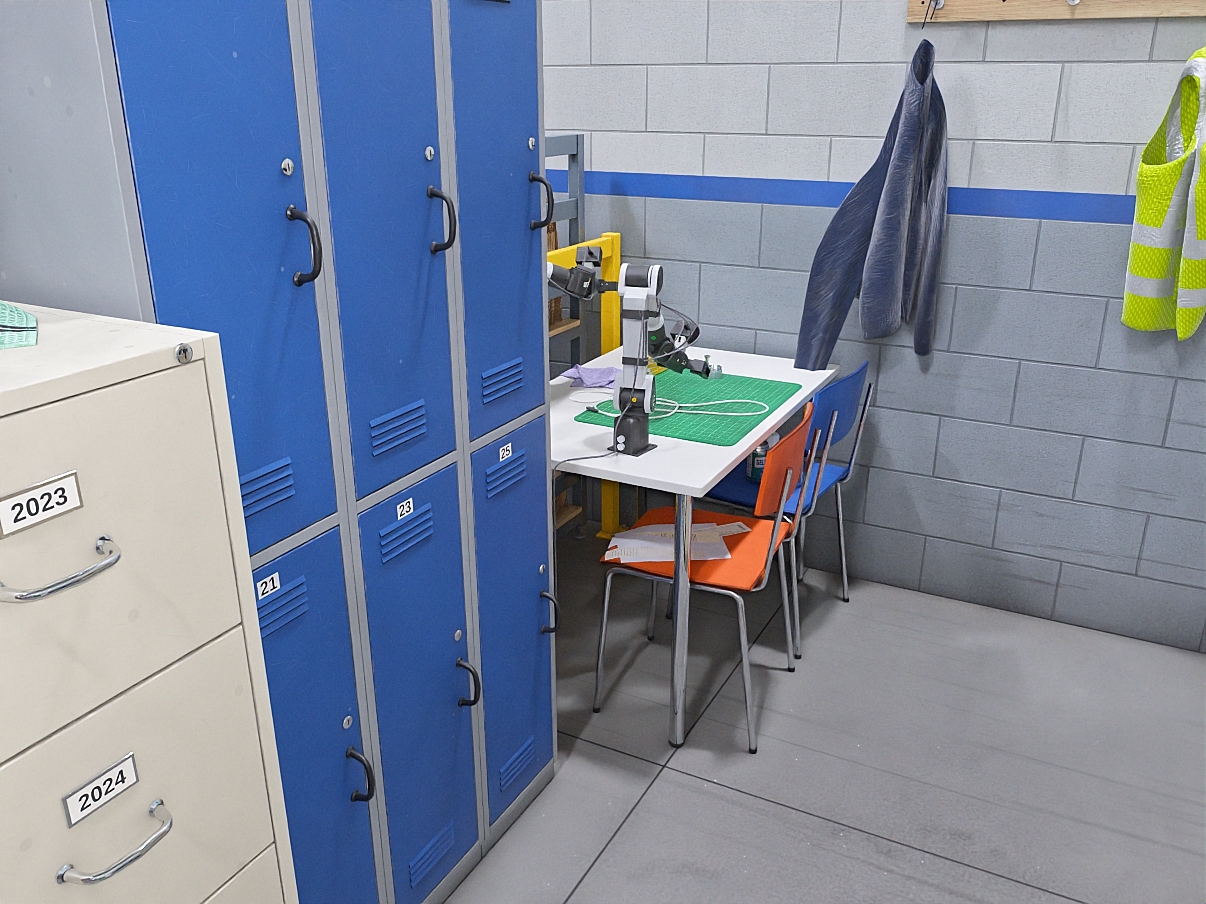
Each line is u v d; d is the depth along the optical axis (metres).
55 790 0.964
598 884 2.065
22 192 1.190
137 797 1.055
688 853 2.148
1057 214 2.720
